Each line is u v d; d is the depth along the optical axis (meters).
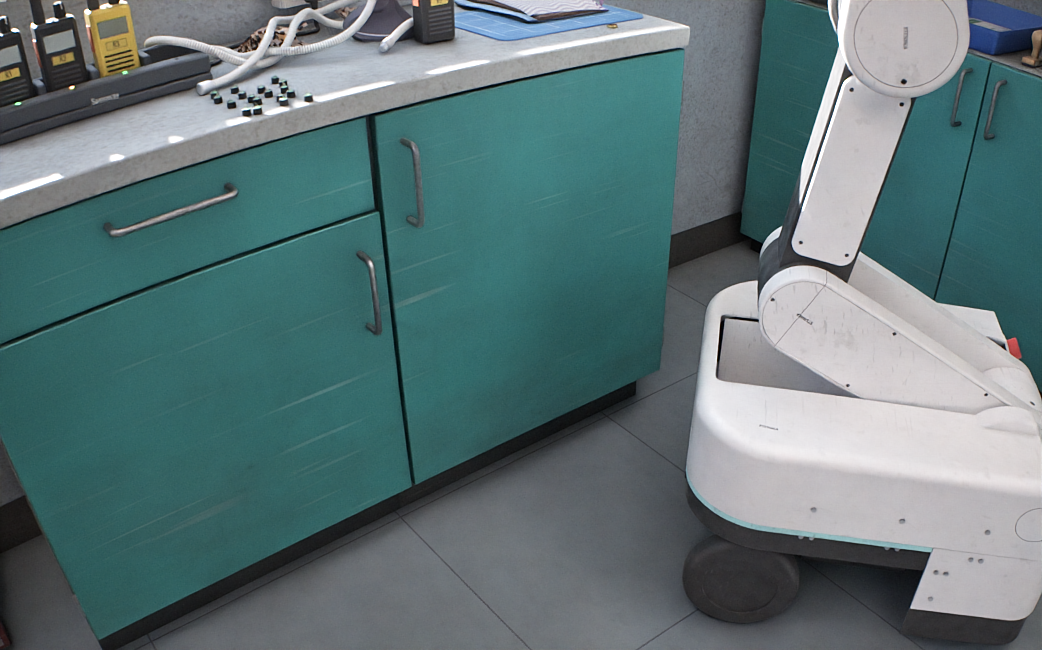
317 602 1.531
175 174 1.033
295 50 1.224
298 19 1.266
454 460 1.630
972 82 1.727
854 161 1.149
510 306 1.516
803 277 1.237
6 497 1.554
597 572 1.591
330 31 1.393
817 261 1.264
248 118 1.058
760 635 1.485
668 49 1.412
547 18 1.404
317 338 1.304
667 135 1.526
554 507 1.714
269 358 1.269
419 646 1.464
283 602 1.529
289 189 1.145
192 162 1.033
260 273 1.186
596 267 1.595
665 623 1.505
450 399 1.544
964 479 1.214
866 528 1.296
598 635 1.485
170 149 1.006
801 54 2.035
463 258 1.397
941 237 1.963
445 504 1.718
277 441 1.356
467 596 1.546
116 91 1.107
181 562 1.354
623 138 1.467
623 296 1.682
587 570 1.594
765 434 1.269
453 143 1.268
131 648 1.443
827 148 1.145
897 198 2.012
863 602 1.538
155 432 1.208
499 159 1.335
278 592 1.546
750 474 1.280
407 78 1.166
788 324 1.287
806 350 1.309
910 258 2.057
